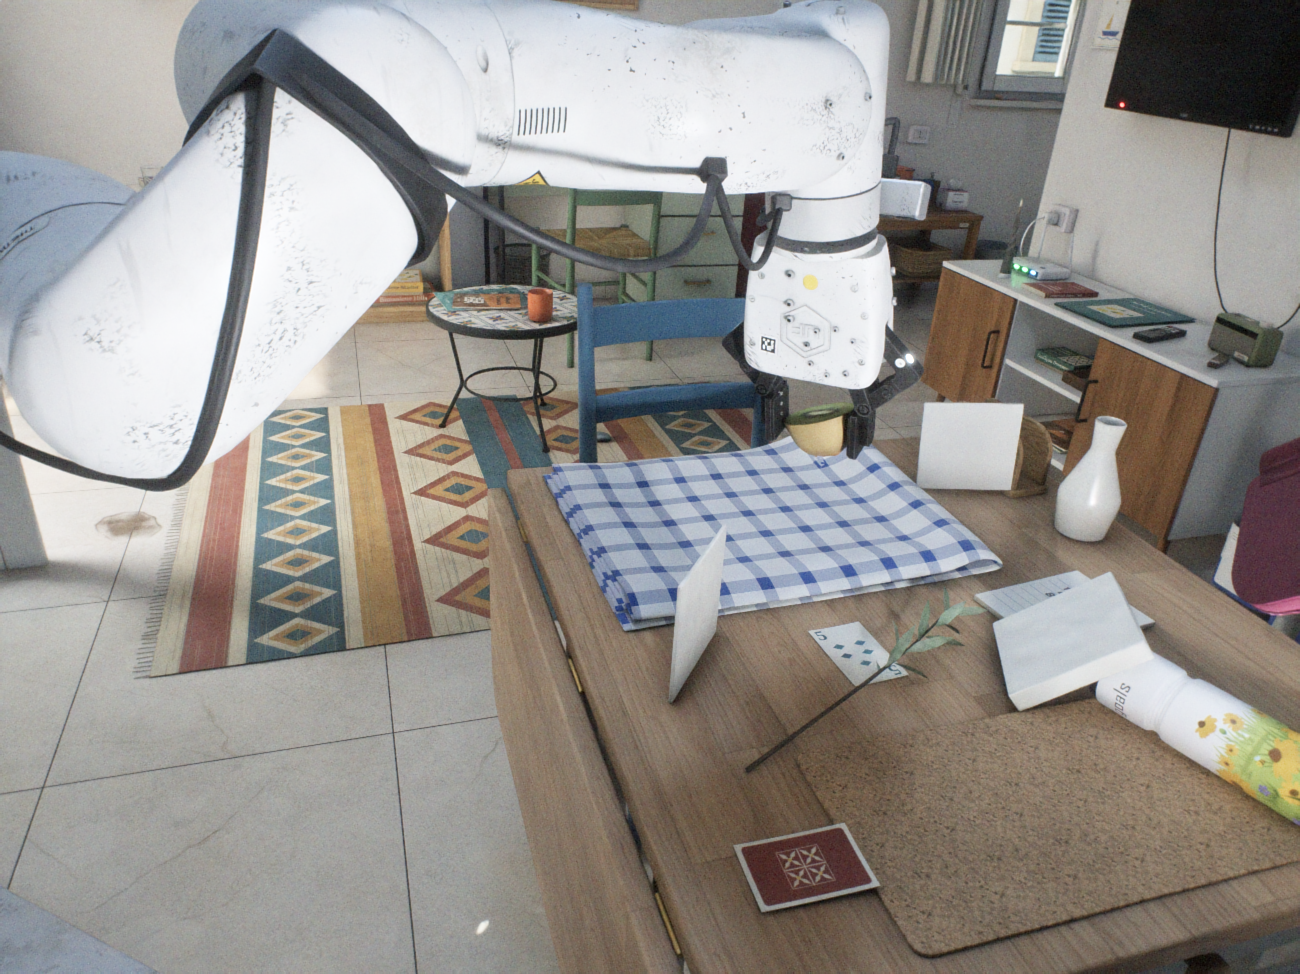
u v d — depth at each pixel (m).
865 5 0.553
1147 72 2.770
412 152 0.330
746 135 0.454
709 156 0.454
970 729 0.811
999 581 1.038
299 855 1.573
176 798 1.667
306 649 2.056
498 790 1.726
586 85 0.433
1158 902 0.663
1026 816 0.724
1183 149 2.806
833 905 0.646
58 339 0.295
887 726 0.813
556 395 3.467
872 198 0.605
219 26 0.342
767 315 0.670
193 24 0.360
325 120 0.306
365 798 1.692
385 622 2.160
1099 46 3.065
